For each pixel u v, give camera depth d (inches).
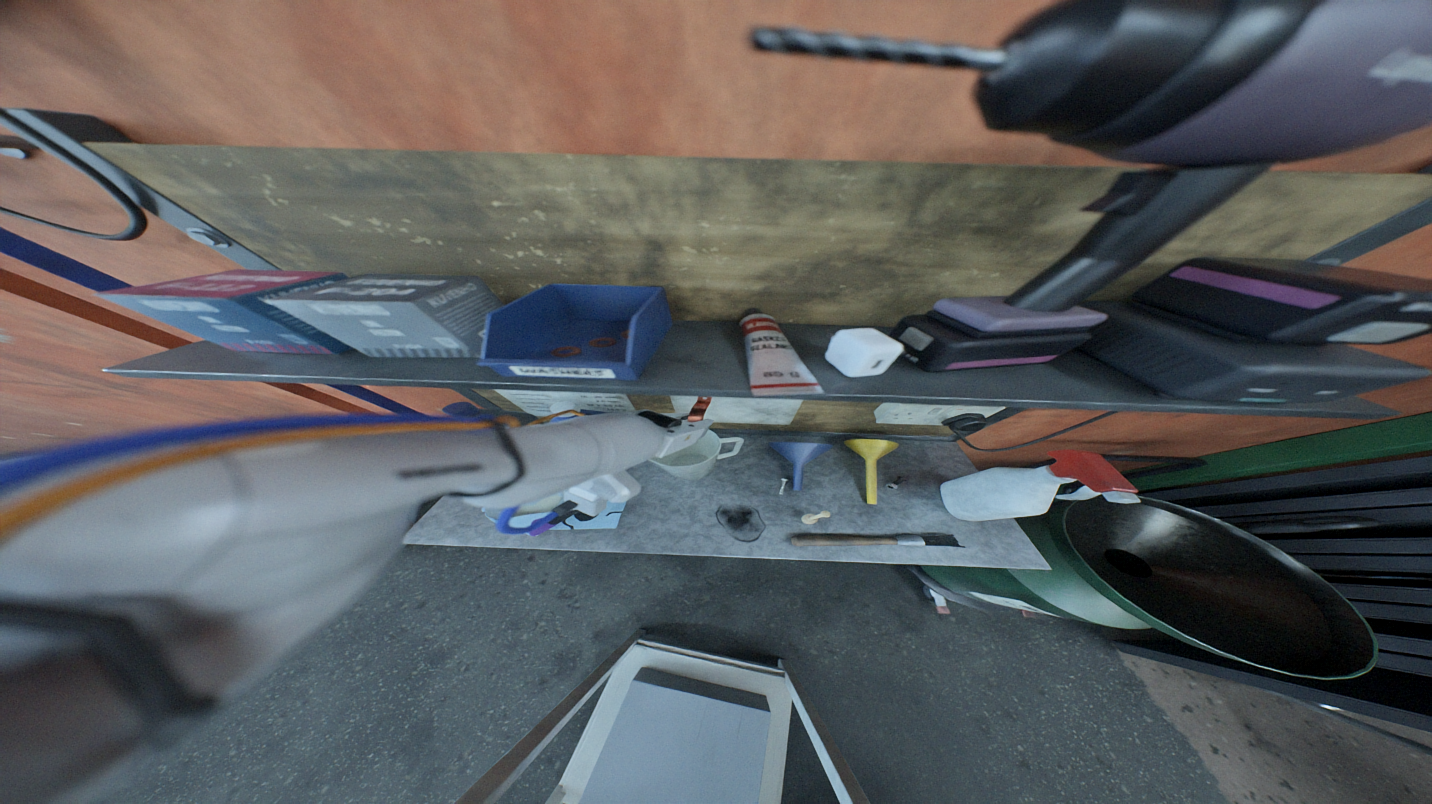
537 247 10.07
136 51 6.91
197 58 6.98
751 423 23.43
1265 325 7.30
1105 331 10.07
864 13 6.05
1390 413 8.46
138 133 8.36
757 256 10.08
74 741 2.12
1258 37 3.45
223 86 7.41
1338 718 27.20
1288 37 3.46
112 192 8.62
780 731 26.93
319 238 10.06
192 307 8.02
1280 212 8.25
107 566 2.40
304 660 33.55
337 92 7.43
